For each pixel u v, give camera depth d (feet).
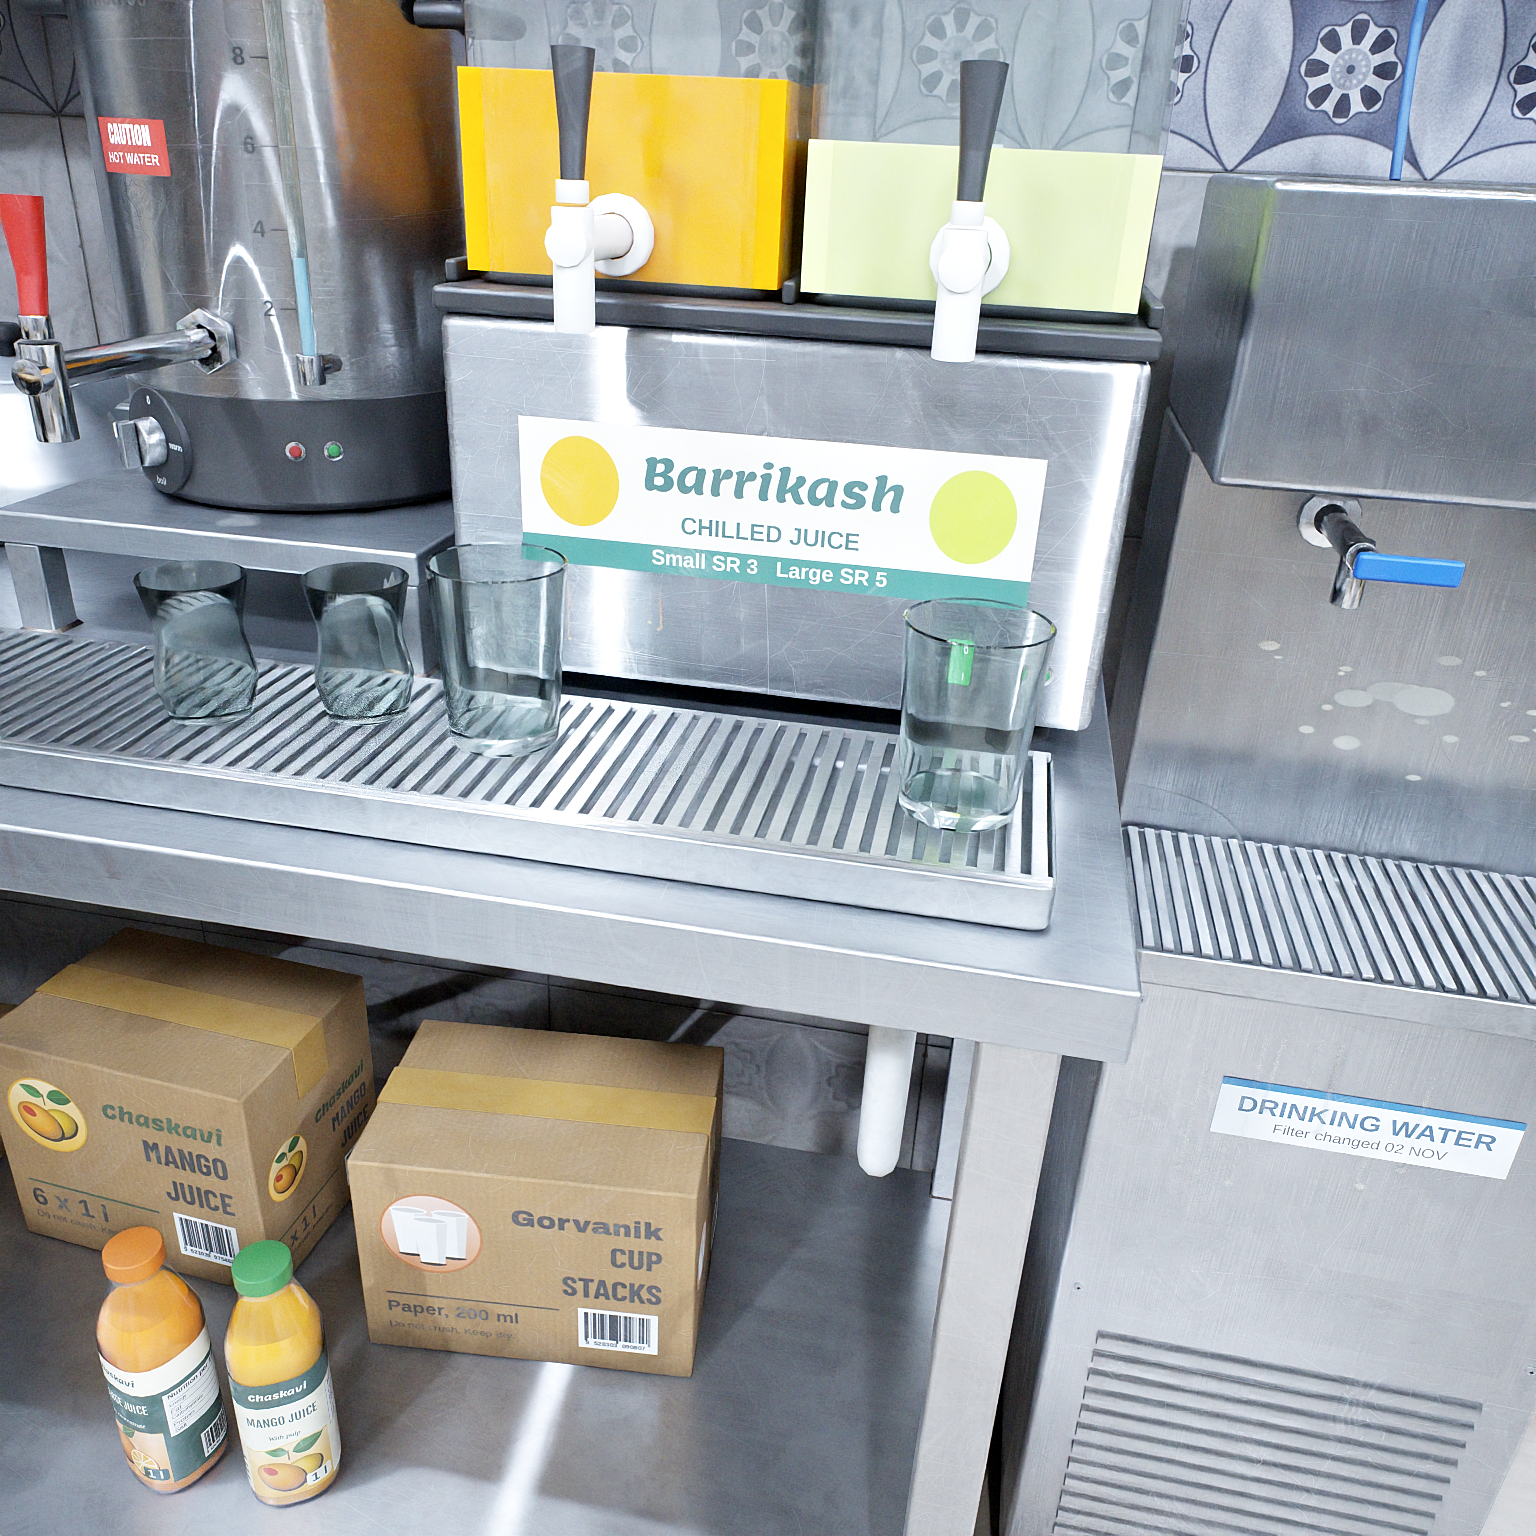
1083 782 2.420
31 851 2.103
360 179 2.578
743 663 2.529
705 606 2.494
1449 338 2.322
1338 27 3.177
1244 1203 3.112
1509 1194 2.953
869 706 2.709
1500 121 3.194
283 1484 3.332
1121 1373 3.428
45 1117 3.892
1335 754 3.093
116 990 4.062
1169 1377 3.384
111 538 2.729
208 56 2.412
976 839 2.175
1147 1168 3.124
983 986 1.853
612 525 2.458
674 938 1.924
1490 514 2.797
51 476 3.403
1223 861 3.116
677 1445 3.589
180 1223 3.936
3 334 3.417
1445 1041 2.818
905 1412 3.715
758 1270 4.161
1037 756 2.297
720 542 2.430
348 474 2.791
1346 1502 3.451
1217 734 3.129
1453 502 2.442
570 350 2.332
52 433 2.221
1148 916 2.870
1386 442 2.416
